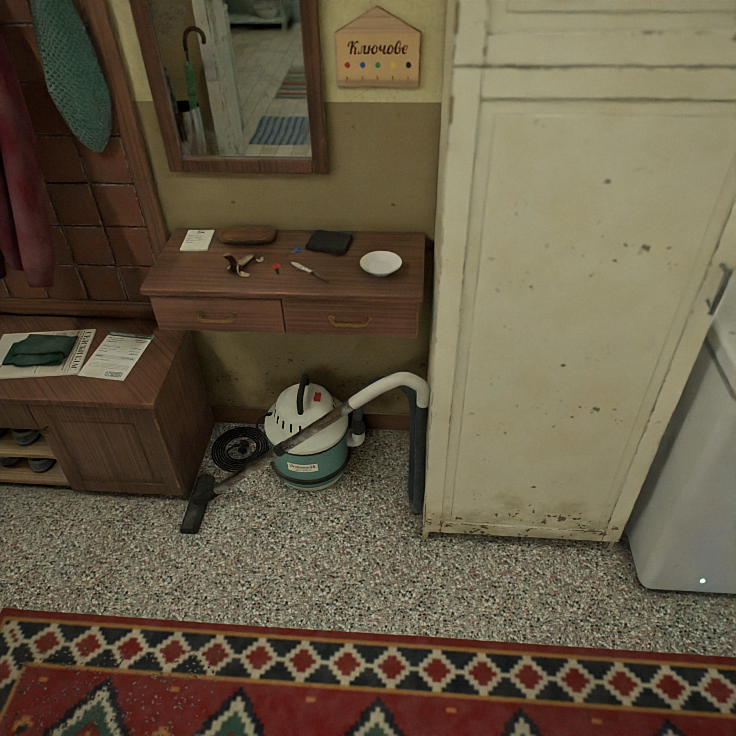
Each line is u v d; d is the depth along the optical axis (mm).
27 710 1655
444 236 1266
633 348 1418
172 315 1703
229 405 2359
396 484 2172
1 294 2066
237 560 1971
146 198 1788
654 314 1353
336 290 1611
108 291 2022
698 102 1068
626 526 1961
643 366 1450
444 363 1488
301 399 1954
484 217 1235
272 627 1808
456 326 1413
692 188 1163
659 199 1182
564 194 1191
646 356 1430
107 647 1773
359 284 1628
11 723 1632
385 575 1921
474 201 1219
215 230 1849
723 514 1572
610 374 1473
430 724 1607
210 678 1704
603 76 1046
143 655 1754
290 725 1613
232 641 1777
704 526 1610
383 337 2084
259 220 1833
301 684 1687
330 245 1738
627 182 1165
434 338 1477
